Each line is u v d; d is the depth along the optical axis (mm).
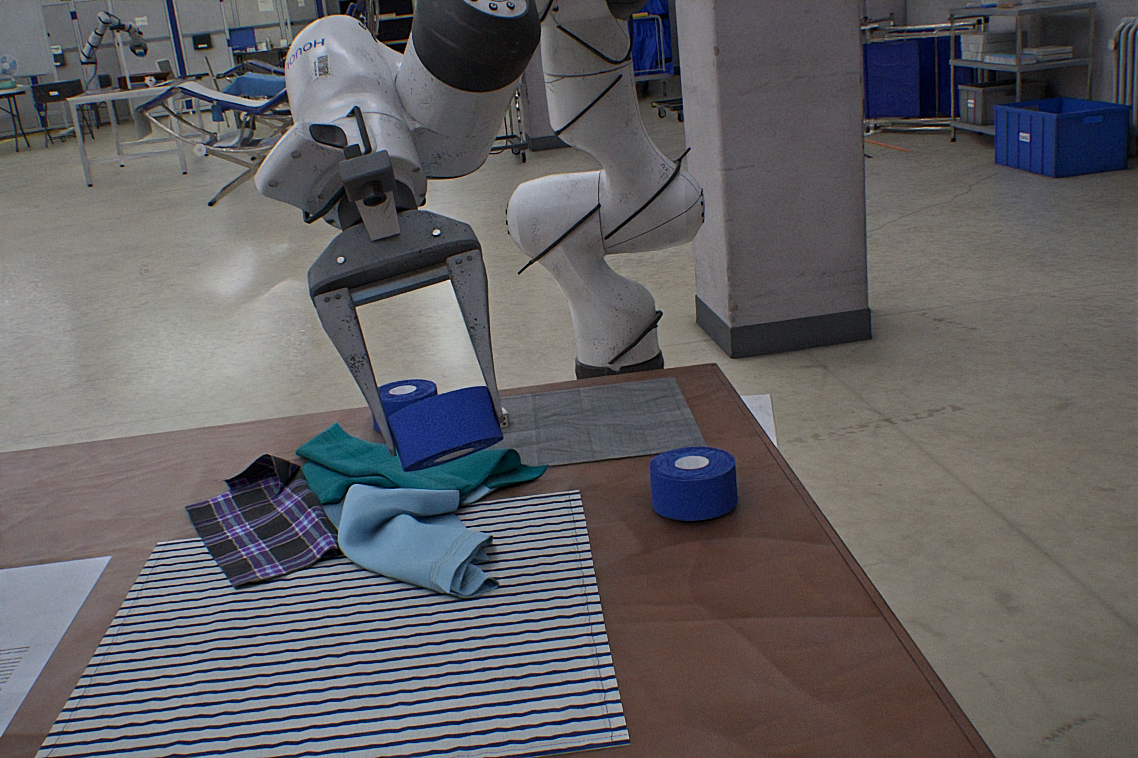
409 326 4434
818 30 3396
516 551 958
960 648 2023
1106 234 4667
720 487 974
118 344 4643
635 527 980
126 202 8612
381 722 748
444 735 728
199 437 1309
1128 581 2168
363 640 847
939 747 667
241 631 878
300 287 5269
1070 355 3369
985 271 4326
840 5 3382
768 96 3434
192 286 5539
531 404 1293
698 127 3679
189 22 16610
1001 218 5126
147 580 977
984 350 3490
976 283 4186
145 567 1002
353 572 952
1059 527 2397
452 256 859
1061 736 1768
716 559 912
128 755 741
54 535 1089
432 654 821
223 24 16697
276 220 7096
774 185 3517
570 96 1403
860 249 3615
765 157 3487
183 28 16620
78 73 16600
